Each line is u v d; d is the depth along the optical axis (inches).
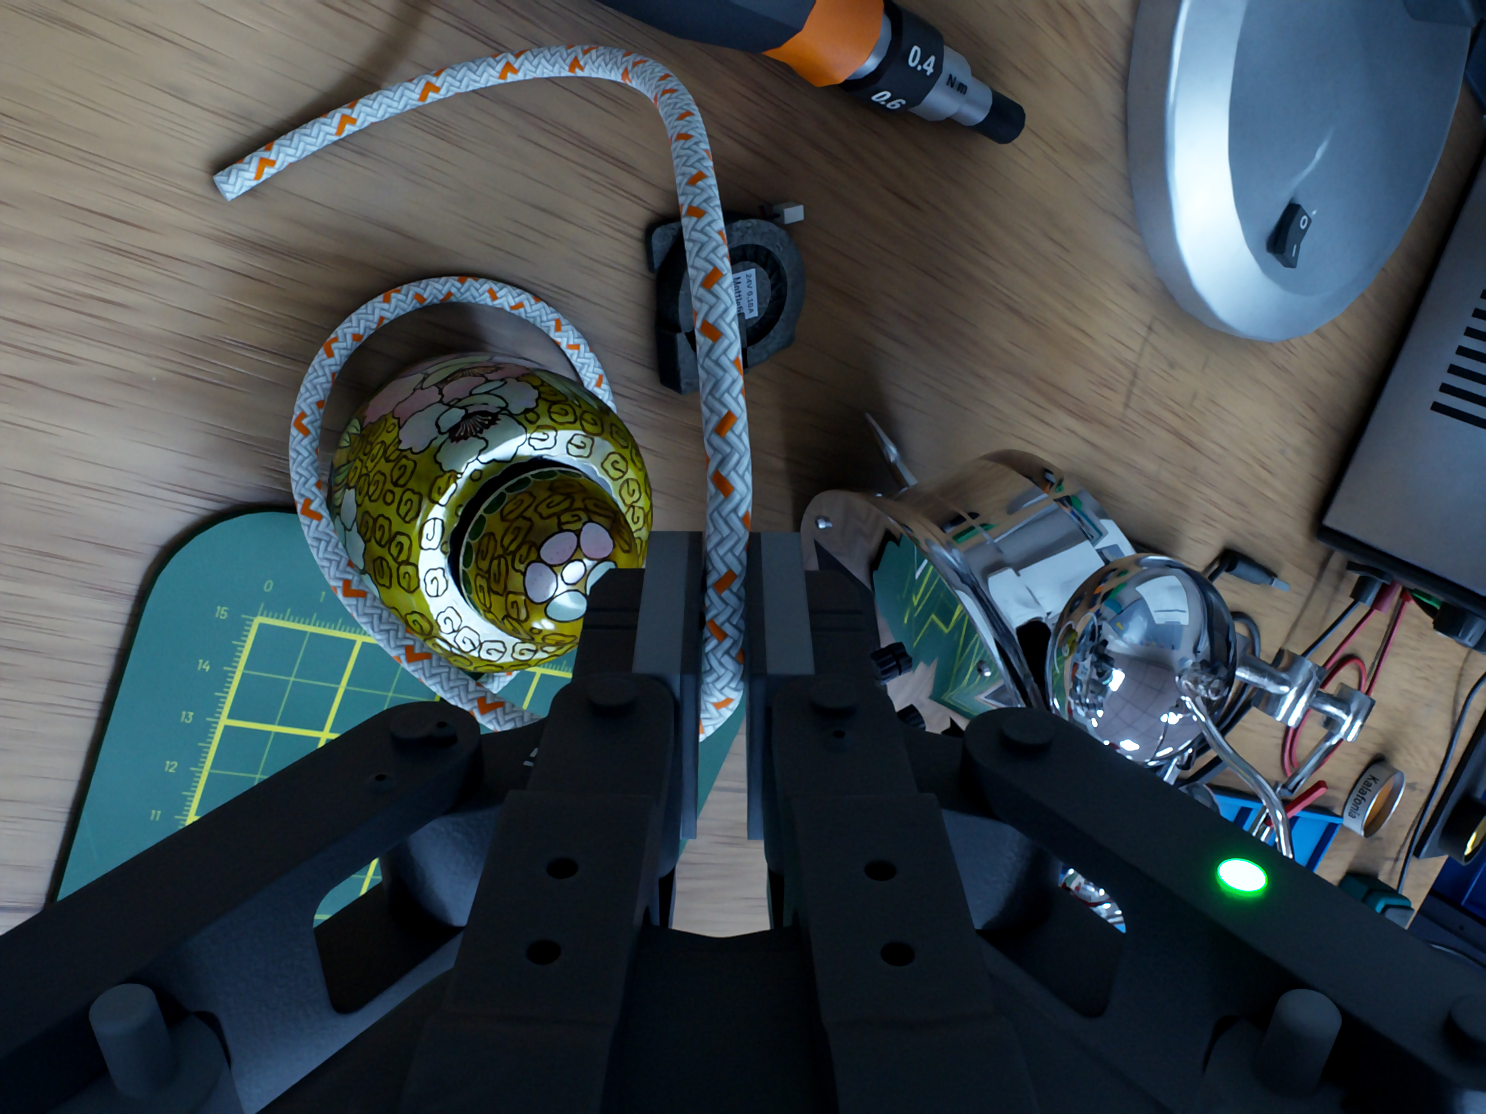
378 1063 3.31
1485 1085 3.21
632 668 5.17
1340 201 16.58
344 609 10.92
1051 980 4.63
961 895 3.66
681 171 6.64
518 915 3.53
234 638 10.38
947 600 10.98
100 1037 3.33
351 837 4.14
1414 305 21.26
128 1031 3.32
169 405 9.41
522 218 10.62
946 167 13.29
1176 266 15.77
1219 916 3.85
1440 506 20.16
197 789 10.69
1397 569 20.52
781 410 13.26
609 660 5.51
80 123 8.21
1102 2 13.71
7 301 8.38
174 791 10.56
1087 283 15.46
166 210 8.82
